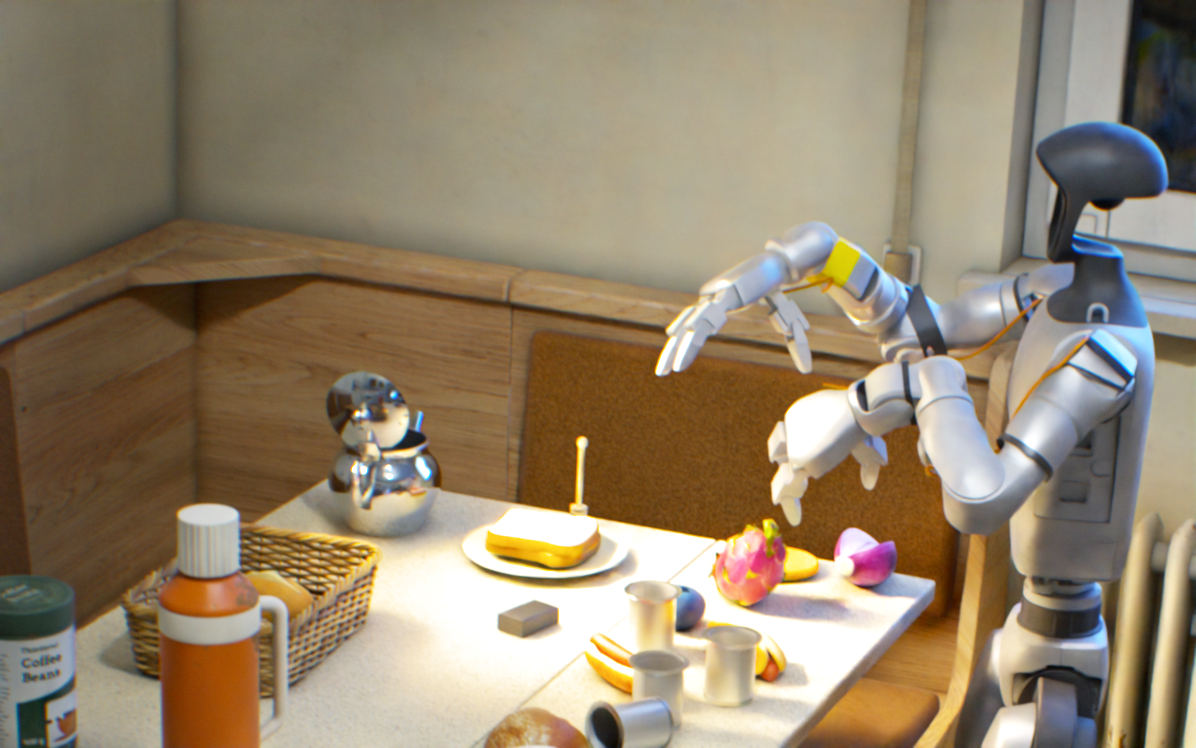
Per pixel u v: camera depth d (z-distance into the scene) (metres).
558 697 3.066
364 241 4.130
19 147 3.788
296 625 2.982
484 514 3.556
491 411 4.082
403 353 4.093
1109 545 3.188
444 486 4.148
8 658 2.770
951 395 3.015
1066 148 3.066
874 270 3.265
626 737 2.904
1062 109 3.846
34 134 3.815
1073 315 3.116
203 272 3.990
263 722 2.957
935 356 3.061
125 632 3.146
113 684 3.018
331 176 4.110
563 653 3.175
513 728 2.850
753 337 3.897
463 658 3.143
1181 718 3.993
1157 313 3.739
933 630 3.986
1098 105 3.806
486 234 4.066
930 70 3.780
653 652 3.012
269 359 4.166
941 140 3.810
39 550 3.902
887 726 3.793
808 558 3.454
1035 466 2.974
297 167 4.122
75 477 3.953
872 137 3.838
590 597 3.330
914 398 3.035
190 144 4.164
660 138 3.933
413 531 3.481
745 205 3.929
